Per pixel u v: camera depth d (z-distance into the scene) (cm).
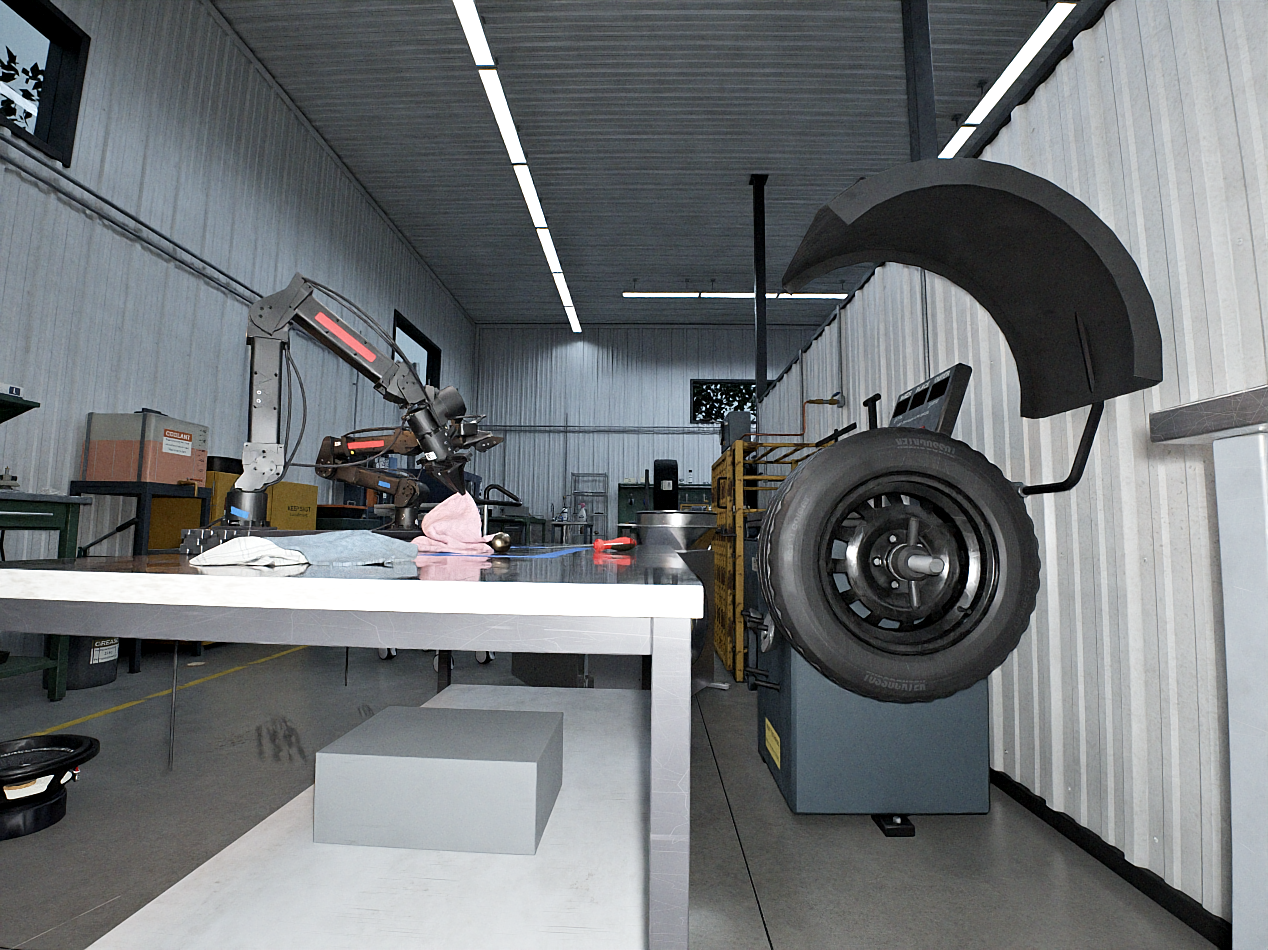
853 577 129.1
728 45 422.7
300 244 499.8
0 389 238.4
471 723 114.6
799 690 150.5
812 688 150.4
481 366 1017.6
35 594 53.2
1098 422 129.1
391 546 85.3
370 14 398.4
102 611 53.8
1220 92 103.2
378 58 437.4
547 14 398.2
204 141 386.3
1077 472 128.1
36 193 274.8
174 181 362.4
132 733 202.5
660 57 437.5
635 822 106.0
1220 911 101.1
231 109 410.7
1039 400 148.7
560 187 609.2
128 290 330.7
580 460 997.0
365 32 412.9
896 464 127.9
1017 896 117.4
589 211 658.5
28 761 143.7
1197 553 108.8
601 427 1003.3
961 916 111.5
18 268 268.4
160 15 343.8
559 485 995.4
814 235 132.6
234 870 87.1
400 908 79.8
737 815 154.2
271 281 464.7
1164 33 114.8
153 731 205.5
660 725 50.6
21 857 122.6
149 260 345.1
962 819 151.2
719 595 342.3
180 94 362.8
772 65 443.1
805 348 392.1
